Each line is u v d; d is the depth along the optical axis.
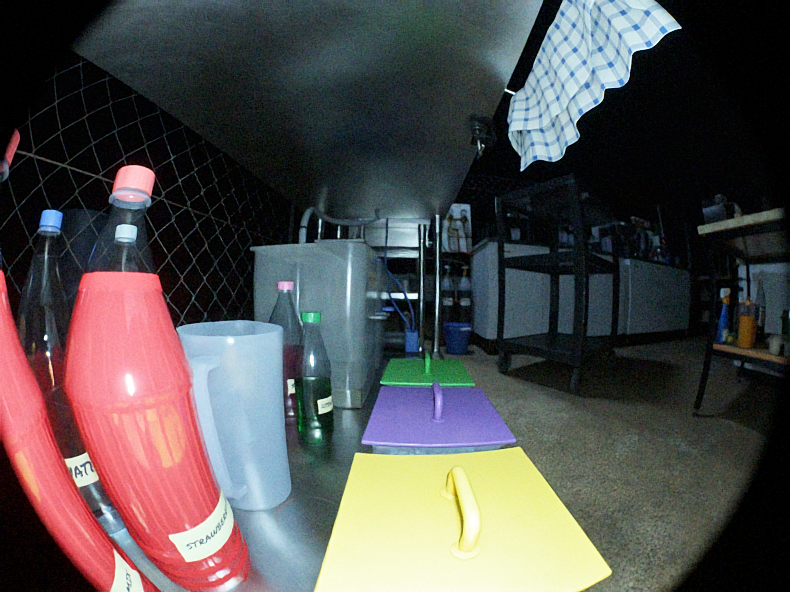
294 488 0.272
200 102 0.307
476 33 0.208
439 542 0.110
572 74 0.169
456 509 0.141
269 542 0.169
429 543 0.110
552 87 0.228
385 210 1.133
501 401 1.035
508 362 1.498
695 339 1.551
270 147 0.547
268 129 0.465
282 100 0.372
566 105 0.212
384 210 1.133
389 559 0.098
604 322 1.819
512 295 1.895
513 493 0.148
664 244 1.926
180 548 0.069
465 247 2.424
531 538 0.097
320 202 1.012
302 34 0.215
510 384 1.246
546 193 1.157
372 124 0.486
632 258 1.761
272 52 0.240
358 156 0.638
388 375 0.481
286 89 0.341
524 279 1.883
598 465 0.453
